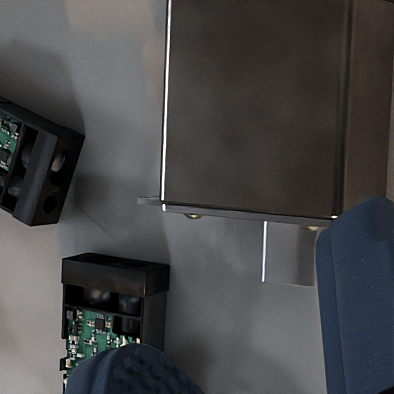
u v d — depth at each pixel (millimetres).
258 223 273
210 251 280
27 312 308
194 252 282
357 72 233
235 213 243
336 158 231
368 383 133
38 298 306
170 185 250
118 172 291
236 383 279
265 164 239
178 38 247
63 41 297
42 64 301
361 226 159
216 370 281
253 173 240
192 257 282
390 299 142
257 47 238
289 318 271
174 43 247
